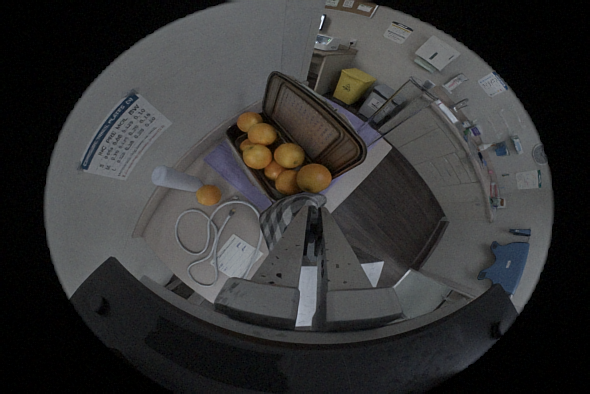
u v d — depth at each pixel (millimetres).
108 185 117
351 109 1324
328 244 53
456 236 1030
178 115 176
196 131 266
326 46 449
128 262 280
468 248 764
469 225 912
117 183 142
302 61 219
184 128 224
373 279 442
